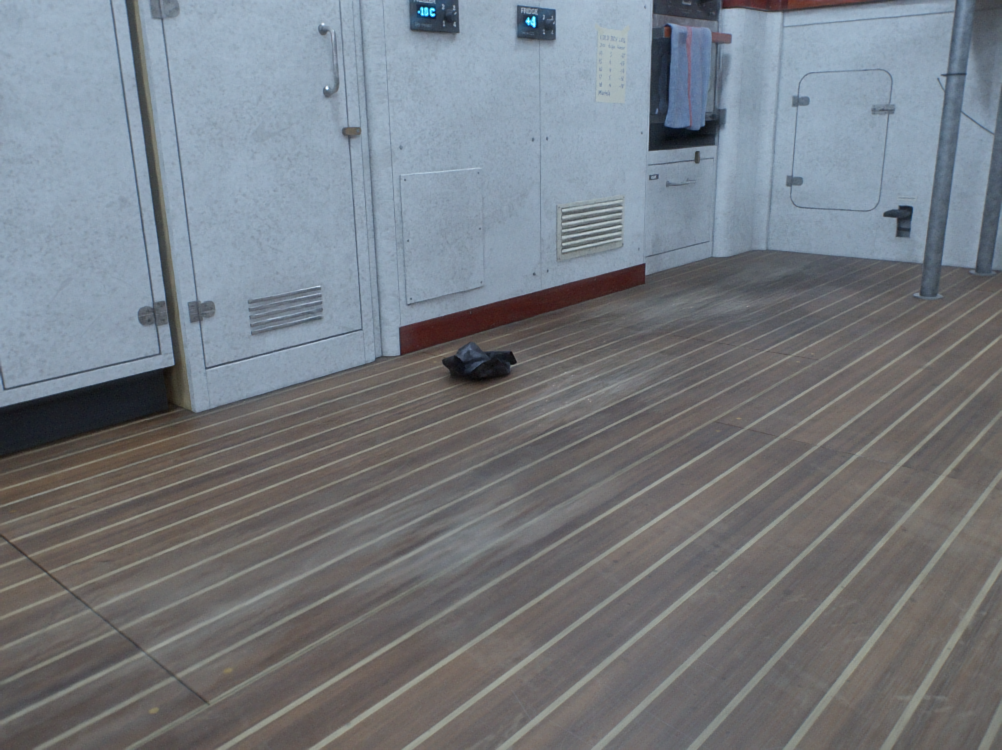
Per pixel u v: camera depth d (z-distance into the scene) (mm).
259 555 1120
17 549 1158
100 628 968
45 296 1439
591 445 1461
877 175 3071
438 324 2107
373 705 831
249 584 1051
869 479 1304
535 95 2234
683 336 2144
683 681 855
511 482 1323
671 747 767
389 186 1920
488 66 2086
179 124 1540
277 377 1795
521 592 1020
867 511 1202
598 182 2510
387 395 1747
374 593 1025
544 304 2412
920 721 793
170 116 1525
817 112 3161
